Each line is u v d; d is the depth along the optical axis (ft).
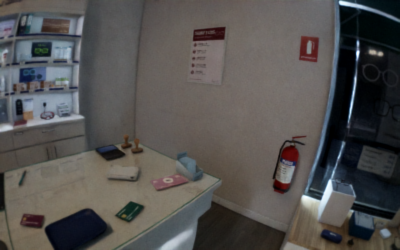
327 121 4.195
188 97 6.638
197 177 2.447
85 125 6.721
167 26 6.708
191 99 6.572
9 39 2.732
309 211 4.065
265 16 4.536
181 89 6.773
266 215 5.527
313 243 2.977
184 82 6.637
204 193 2.178
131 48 7.635
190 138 6.892
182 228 2.132
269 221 5.436
